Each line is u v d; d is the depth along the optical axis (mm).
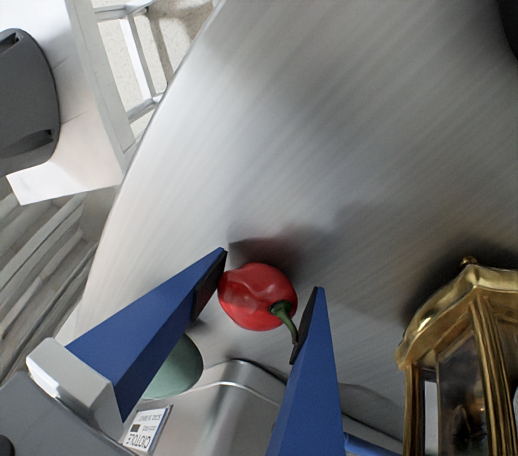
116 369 73
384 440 242
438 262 121
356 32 80
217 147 118
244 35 90
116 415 71
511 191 92
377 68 85
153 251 167
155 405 273
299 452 66
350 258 133
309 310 121
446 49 74
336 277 142
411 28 74
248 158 118
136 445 231
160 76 1022
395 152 100
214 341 208
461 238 111
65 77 323
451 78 79
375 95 91
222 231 144
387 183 108
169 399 253
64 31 282
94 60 327
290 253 140
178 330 112
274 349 193
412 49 78
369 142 101
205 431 168
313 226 128
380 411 220
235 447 162
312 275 145
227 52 95
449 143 91
